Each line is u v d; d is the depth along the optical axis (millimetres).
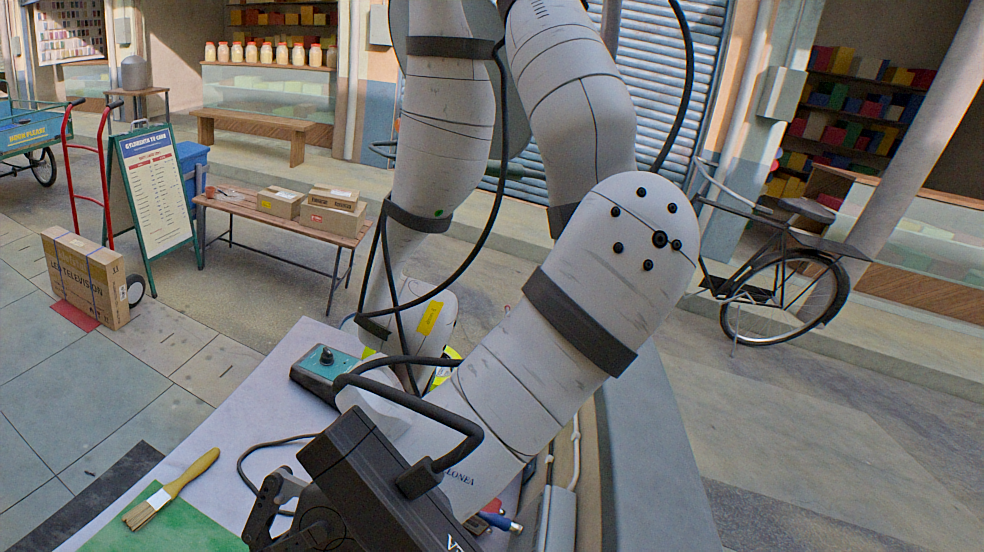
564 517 230
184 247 2811
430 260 2378
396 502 119
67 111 1998
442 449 153
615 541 153
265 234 2907
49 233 2201
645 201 101
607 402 272
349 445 140
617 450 219
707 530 113
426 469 117
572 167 164
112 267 1903
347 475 134
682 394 896
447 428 157
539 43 167
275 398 671
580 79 143
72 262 2076
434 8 265
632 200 106
